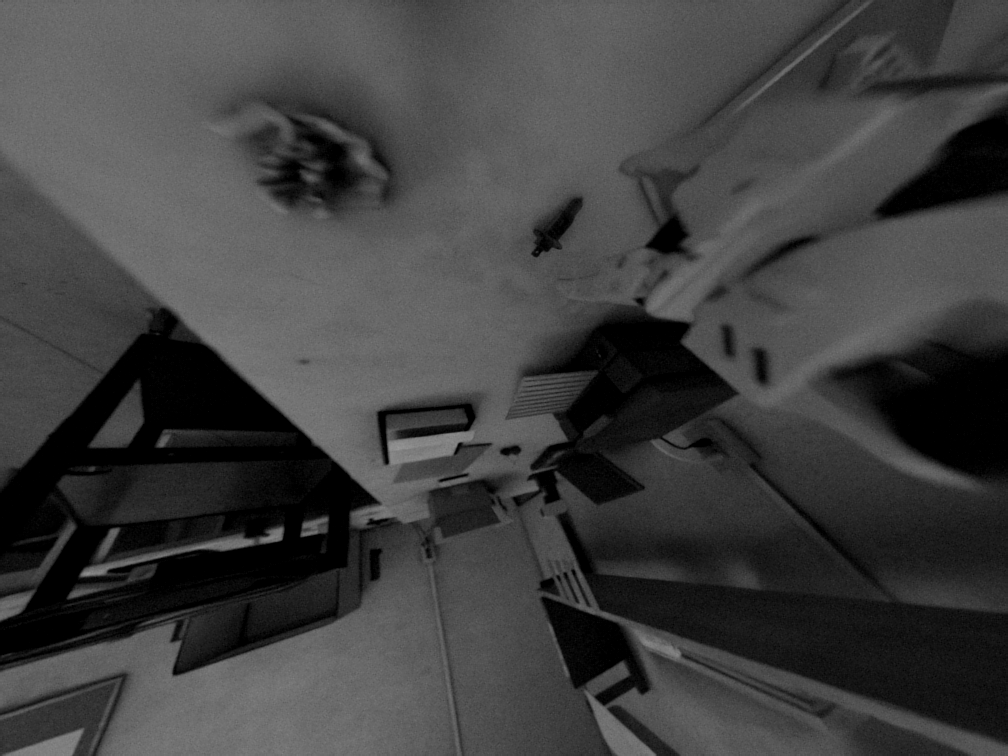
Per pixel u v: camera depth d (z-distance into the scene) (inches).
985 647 10.56
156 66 3.96
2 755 42.62
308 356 9.45
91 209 5.03
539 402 13.55
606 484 29.49
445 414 15.00
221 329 7.74
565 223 7.38
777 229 2.83
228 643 51.21
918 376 14.23
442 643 60.12
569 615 39.79
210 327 7.60
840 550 17.96
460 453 22.42
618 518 39.35
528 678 58.89
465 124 5.37
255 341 8.37
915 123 2.19
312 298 7.66
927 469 2.25
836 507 17.94
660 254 3.48
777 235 2.84
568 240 8.21
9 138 4.15
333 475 33.38
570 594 32.59
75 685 48.58
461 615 64.36
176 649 53.43
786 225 2.81
